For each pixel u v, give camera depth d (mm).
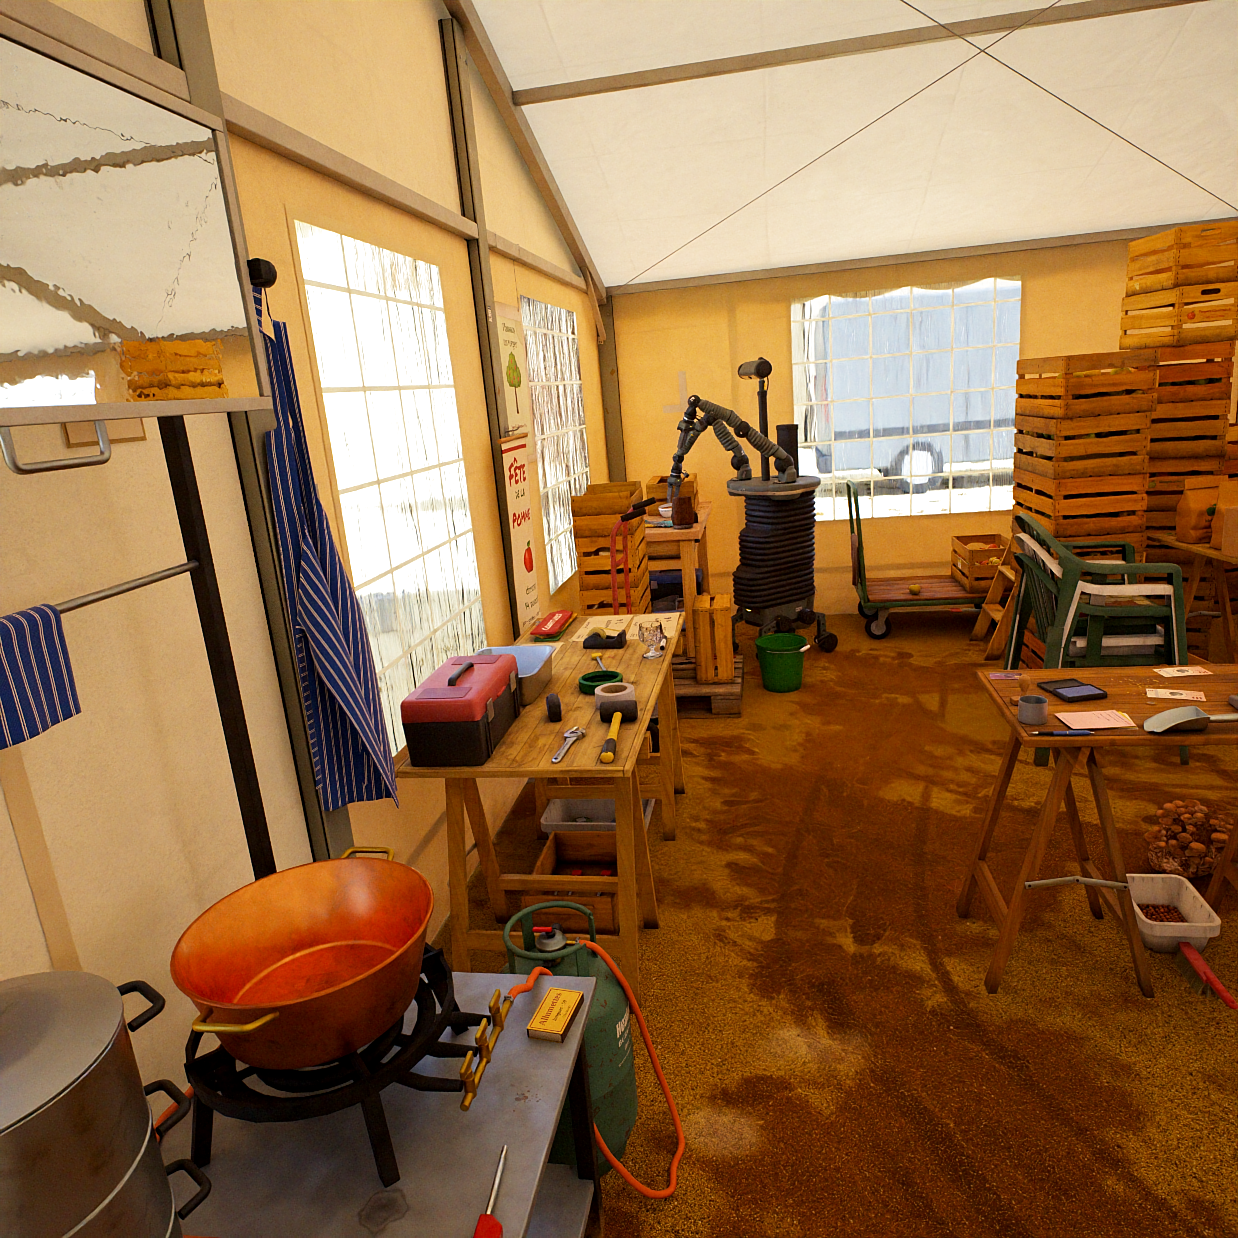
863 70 3759
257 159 2011
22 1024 864
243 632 1892
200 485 1772
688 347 5874
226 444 1855
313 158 2162
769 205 4832
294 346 2141
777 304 5716
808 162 4416
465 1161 1288
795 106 3984
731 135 4187
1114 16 3490
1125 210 5024
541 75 3758
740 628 6035
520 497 3691
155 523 1645
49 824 1384
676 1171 1915
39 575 1381
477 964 2681
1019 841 3092
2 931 1296
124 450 1575
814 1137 1970
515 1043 1515
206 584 1525
